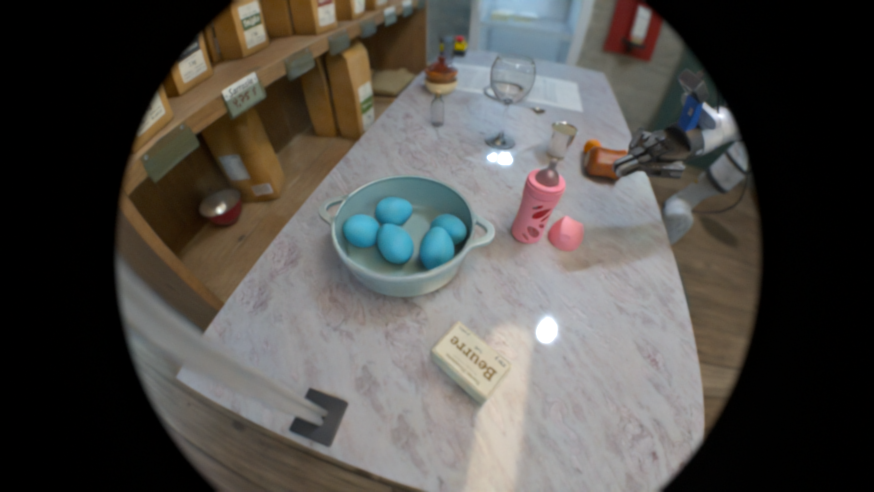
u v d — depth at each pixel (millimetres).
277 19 643
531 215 506
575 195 666
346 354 419
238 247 734
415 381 398
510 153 769
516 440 353
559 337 445
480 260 536
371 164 718
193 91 461
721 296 1349
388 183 552
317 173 940
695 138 415
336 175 686
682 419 360
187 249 723
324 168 958
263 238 756
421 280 410
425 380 399
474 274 516
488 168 721
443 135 817
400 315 461
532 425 365
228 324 438
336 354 418
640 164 459
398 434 355
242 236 758
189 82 455
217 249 726
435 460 337
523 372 410
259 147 730
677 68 1648
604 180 711
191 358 145
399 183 558
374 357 418
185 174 683
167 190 641
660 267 538
